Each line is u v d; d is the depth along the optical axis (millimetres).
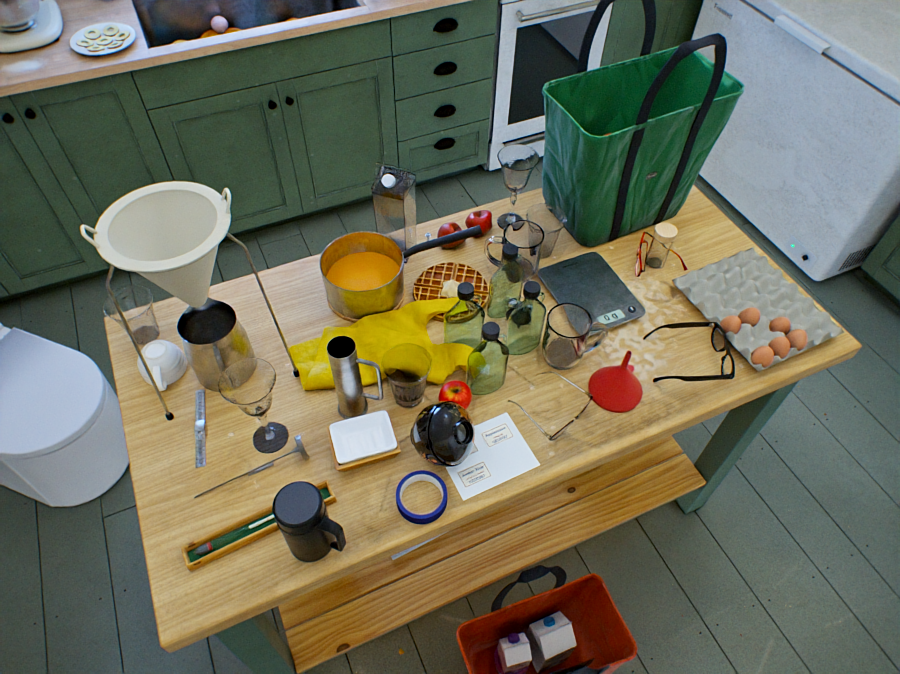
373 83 2550
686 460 2003
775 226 2825
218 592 1113
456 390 1284
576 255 1608
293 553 1132
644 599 1986
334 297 1432
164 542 1165
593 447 1286
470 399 1307
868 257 2649
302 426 1310
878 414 2390
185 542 1165
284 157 2618
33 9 2085
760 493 2198
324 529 1054
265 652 1416
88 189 2389
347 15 2292
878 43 2302
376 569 1794
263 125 2488
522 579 1523
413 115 2726
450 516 1198
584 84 1494
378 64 2491
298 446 1230
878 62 2227
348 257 1528
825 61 2373
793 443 2314
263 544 1164
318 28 2271
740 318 1445
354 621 1712
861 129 2330
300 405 1339
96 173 2357
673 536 2105
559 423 1319
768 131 2699
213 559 1140
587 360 1414
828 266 2662
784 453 2290
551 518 1887
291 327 1463
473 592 1820
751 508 2166
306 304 1504
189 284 1111
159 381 1321
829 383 2471
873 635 1932
